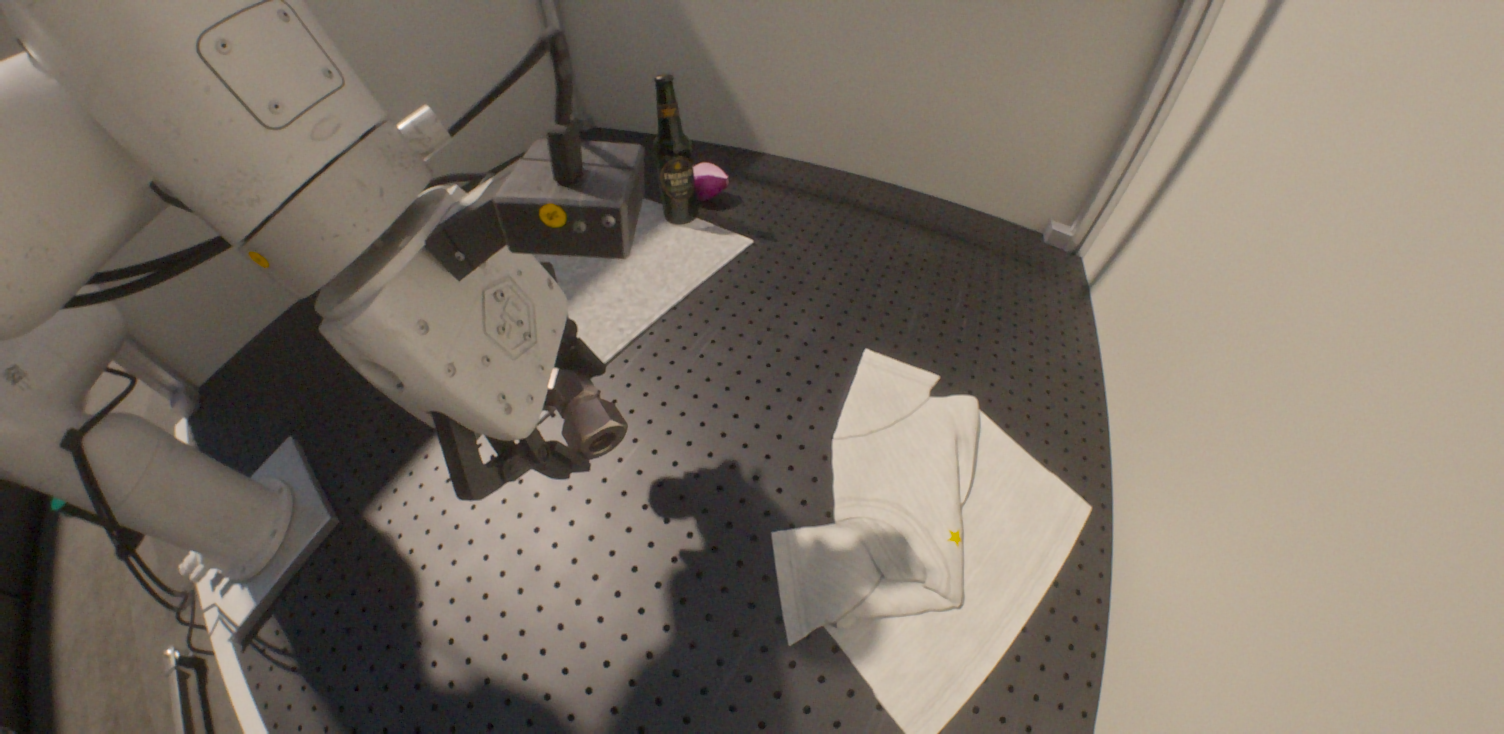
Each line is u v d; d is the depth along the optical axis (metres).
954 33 0.489
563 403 0.239
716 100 0.785
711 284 0.530
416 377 0.124
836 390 0.415
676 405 0.405
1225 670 0.125
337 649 0.223
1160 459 0.268
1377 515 0.077
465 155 0.776
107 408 0.124
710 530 0.321
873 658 0.249
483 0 0.629
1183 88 0.335
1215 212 0.265
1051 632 0.246
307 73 0.070
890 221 0.638
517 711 0.219
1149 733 0.147
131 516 0.136
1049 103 0.485
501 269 0.169
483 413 0.149
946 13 0.474
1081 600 0.259
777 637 0.264
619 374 0.432
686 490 0.345
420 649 0.238
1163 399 0.291
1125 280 0.425
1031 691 0.219
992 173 0.615
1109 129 0.456
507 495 0.336
